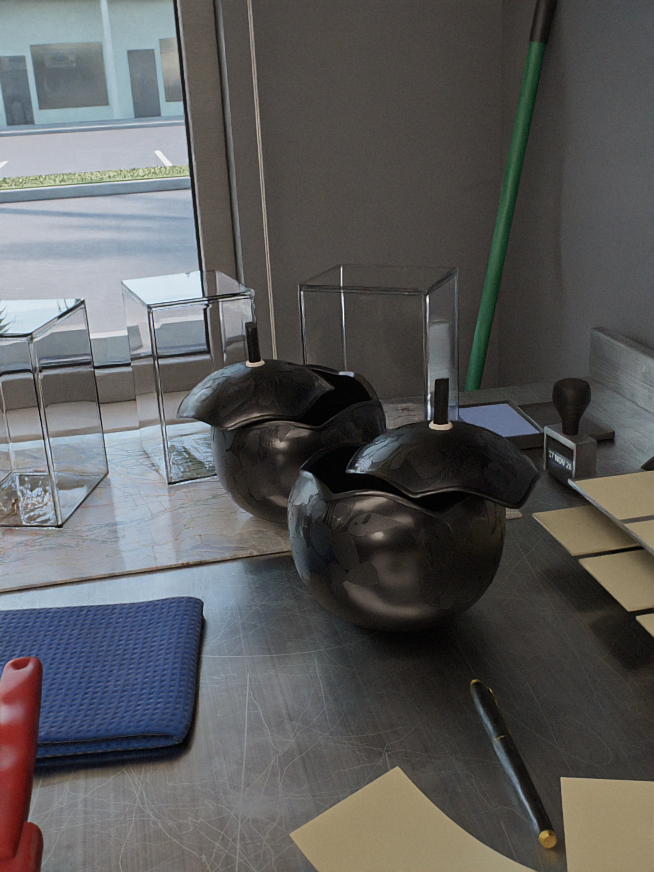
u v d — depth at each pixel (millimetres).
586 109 1209
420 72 1424
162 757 570
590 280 1254
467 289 1550
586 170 1229
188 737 586
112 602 742
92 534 848
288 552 804
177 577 774
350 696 616
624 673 623
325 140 1428
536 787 530
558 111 1284
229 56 1364
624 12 1096
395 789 521
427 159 1468
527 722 582
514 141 1297
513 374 1547
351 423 787
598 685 613
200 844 504
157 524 860
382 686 624
